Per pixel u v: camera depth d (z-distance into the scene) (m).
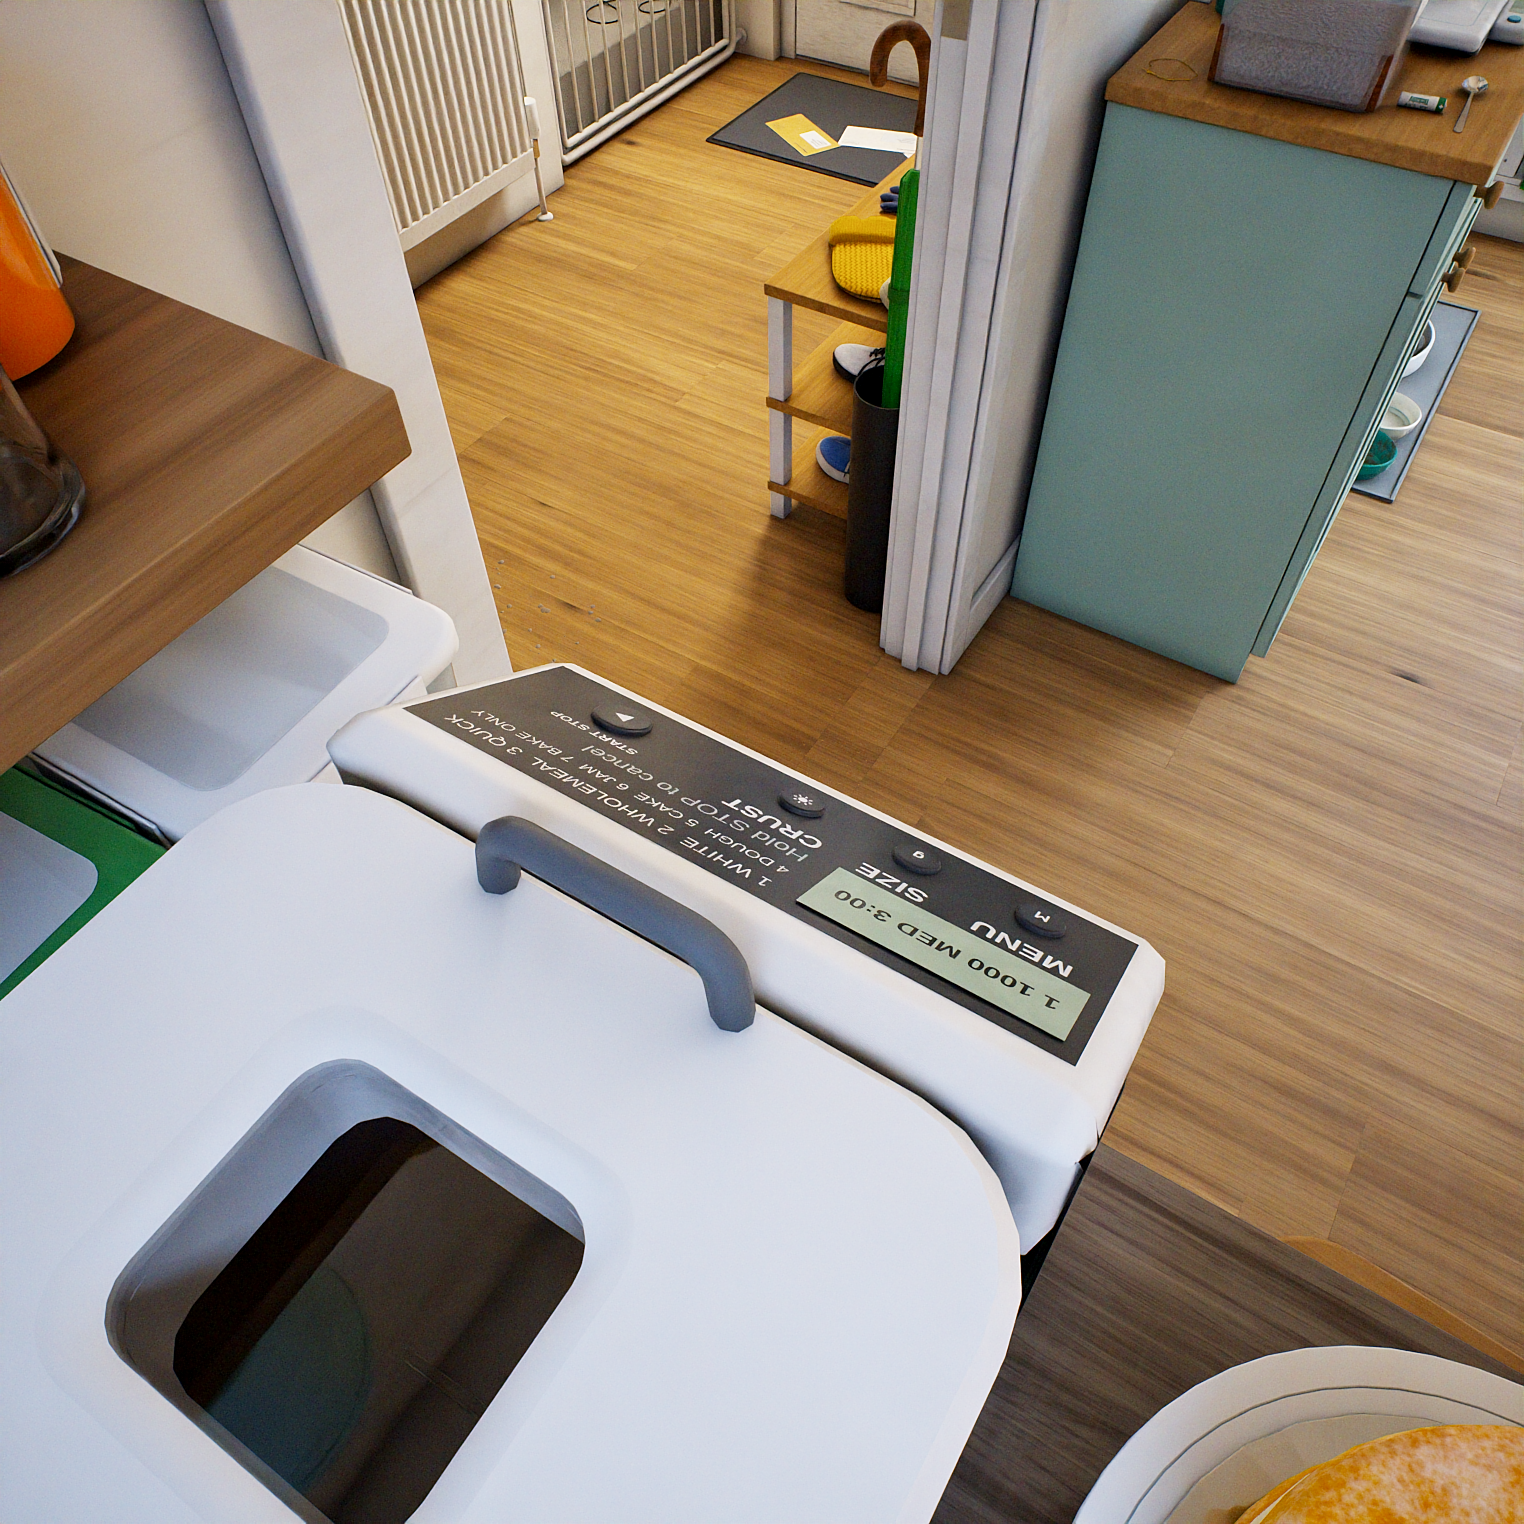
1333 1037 1.585
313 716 0.514
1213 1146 1.498
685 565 2.184
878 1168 0.284
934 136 1.370
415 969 0.317
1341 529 2.208
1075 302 1.672
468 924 0.328
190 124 0.517
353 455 0.404
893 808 1.833
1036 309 1.641
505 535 2.245
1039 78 1.272
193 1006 0.312
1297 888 1.729
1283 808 1.818
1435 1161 1.480
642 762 0.415
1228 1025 1.599
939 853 0.415
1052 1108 0.304
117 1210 0.279
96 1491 0.243
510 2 2.699
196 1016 0.310
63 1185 0.283
